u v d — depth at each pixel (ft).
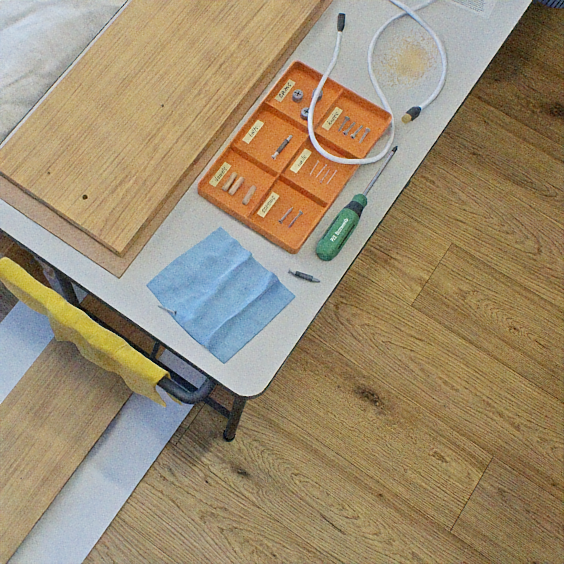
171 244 3.185
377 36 3.478
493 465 5.236
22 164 3.241
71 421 5.333
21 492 5.183
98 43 3.434
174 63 3.391
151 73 3.376
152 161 3.233
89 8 4.262
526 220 5.824
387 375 5.454
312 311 3.077
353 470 5.244
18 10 4.240
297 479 5.231
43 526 5.155
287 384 5.448
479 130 6.085
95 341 3.121
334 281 3.117
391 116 3.280
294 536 5.111
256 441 5.321
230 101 3.321
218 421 5.372
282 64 3.447
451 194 5.908
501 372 5.445
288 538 5.107
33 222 3.231
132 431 5.351
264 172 3.275
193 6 3.489
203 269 3.136
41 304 3.250
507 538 5.080
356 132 3.308
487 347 5.507
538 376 5.430
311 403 5.400
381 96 3.374
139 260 3.165
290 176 3.266
